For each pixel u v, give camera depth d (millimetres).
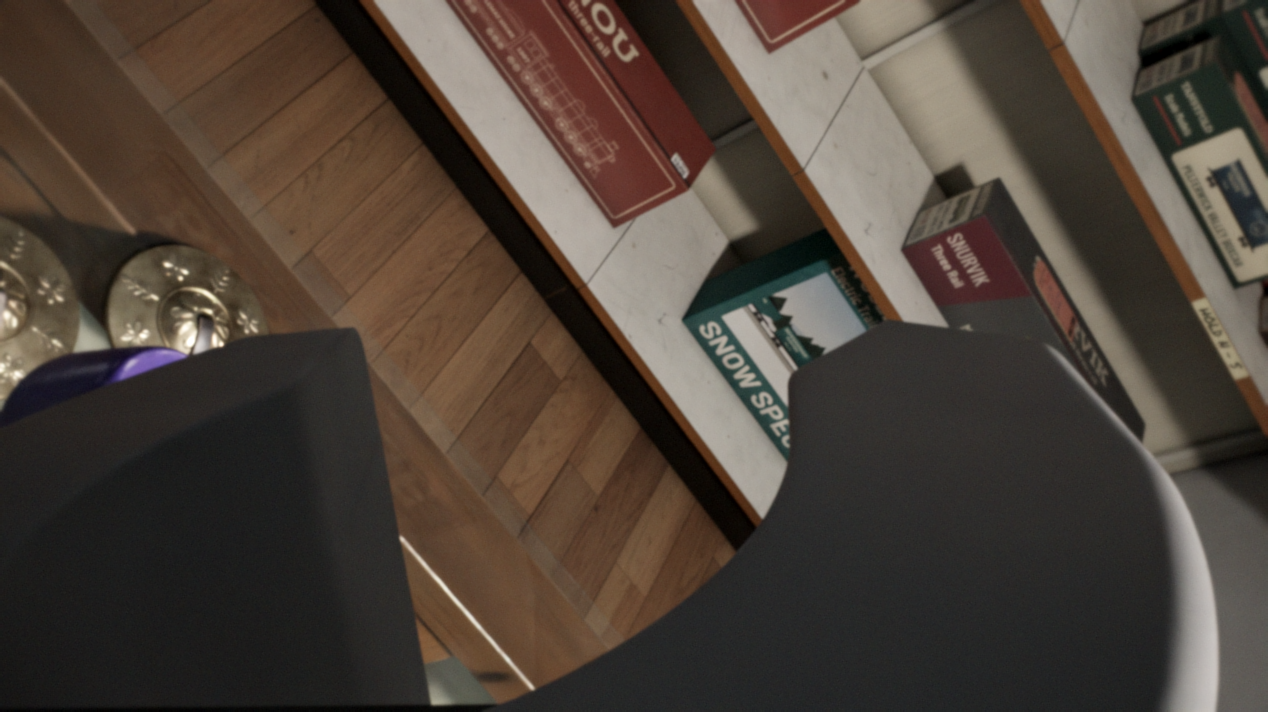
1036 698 57
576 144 2001
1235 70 1637
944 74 1967
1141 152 1616
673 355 2092
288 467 107
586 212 2035
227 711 67
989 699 58
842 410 91
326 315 551
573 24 1882
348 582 119
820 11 1714
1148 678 58
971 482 78
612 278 2035
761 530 72
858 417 89
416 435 568
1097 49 1608
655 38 2126
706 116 2176
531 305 2059
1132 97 1648
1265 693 1759
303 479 109
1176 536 71
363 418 131
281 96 1807
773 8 1738
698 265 2219
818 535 72
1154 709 56
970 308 1908
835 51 1936
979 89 1959
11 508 83
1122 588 65
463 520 573
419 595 564
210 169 1682
